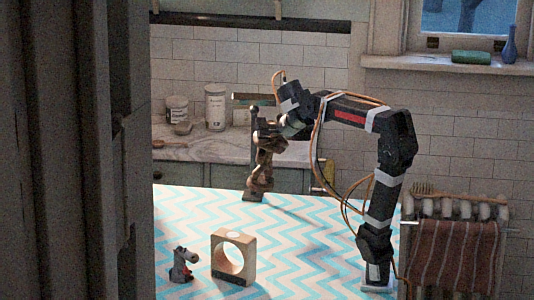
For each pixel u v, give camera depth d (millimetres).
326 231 2832
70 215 622
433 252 3438
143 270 829
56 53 575
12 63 524
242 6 3486
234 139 3436
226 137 3451
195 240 2763
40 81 550
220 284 2548
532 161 3586
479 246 3432
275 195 3041
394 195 2445
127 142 764
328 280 2581
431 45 3500
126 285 825
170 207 2947
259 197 2997
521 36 3481
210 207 2954
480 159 3602
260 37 3509
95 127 628
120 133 733
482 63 3405
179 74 3590
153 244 840
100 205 649
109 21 743
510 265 3749
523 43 3489
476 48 3512
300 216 2915
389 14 3427
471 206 3519
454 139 3583
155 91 3623
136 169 786
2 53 522
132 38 748
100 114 631
